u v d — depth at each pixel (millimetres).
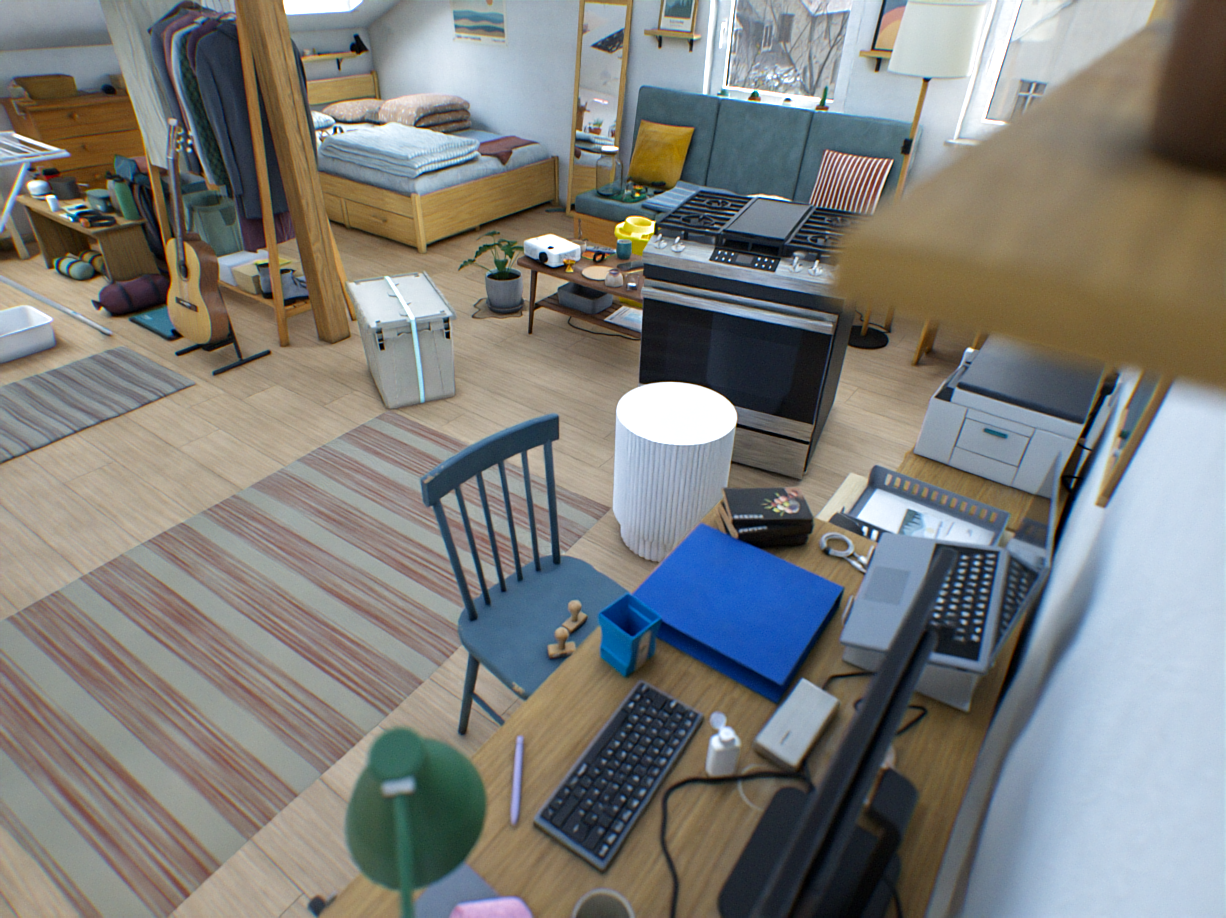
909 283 186
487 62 5862
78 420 3238
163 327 3968
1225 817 369
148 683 2136
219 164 3482
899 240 184
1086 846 575
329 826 1814
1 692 2104
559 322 4224
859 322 4330
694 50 4857
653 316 2898
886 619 1273
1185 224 199
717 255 2705
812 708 1220
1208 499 657
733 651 1285
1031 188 226
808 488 2990
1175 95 248
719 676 1302
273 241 3633
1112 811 548
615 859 1040
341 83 6361
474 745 2002
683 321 2855
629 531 2556
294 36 5956
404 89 6511
